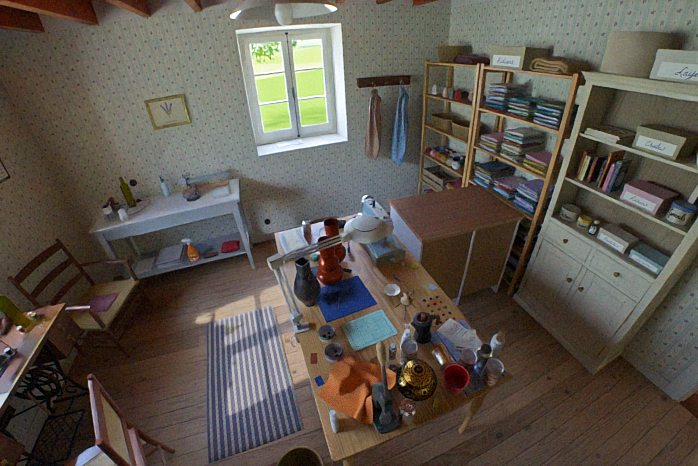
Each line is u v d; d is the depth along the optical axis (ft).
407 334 4.028
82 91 6.704
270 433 5.292
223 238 10.096
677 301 4.861
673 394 5.051
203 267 9.947
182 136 8.335
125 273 8.124
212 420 5.482
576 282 5.982
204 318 7.944
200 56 7.446
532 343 6.733
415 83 10.195
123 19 6.306
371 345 4.361
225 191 8.503
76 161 7.447
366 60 9.187
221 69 7.825
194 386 6.153
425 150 11.081
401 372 3.569
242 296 8.699
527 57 6.075
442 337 4.383
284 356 6.867
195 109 8.102
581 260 5.772
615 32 4.139
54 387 5.721
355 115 10.054
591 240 5.484
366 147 10.519
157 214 7.659
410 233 6.784
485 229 6.746
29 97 6.250
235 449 5.012
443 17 9.247
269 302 8.469
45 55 5.985
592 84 4.724
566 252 6.115
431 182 11.245
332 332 4.595
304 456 4.505
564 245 6.135
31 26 5.298
